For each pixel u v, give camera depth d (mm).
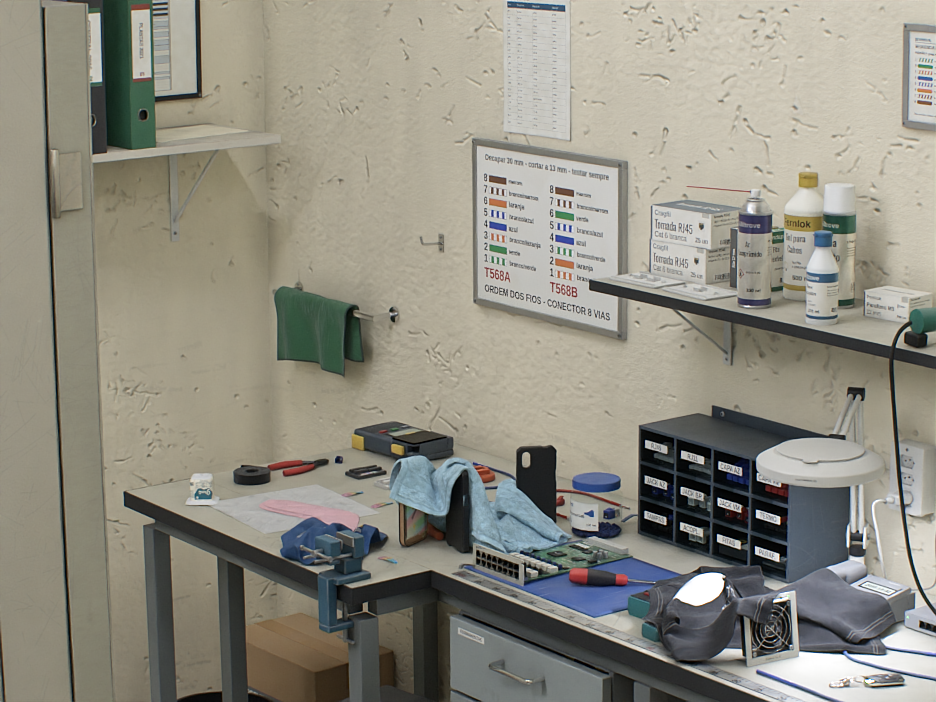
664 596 4012
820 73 4166
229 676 4977
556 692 4058
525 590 4165
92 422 2190
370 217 5313
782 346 4336
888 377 4136
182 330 5562
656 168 4542
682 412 4578
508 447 5027
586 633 3959
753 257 4059
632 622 3998
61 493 2297
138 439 5538
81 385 2177
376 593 4224
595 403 4781
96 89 4983
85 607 2217
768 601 3762
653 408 4643
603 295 4699
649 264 4408
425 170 5127
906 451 4076
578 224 4730
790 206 4127
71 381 2170
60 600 2200
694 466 4412
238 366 5672
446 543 4448
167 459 5594
